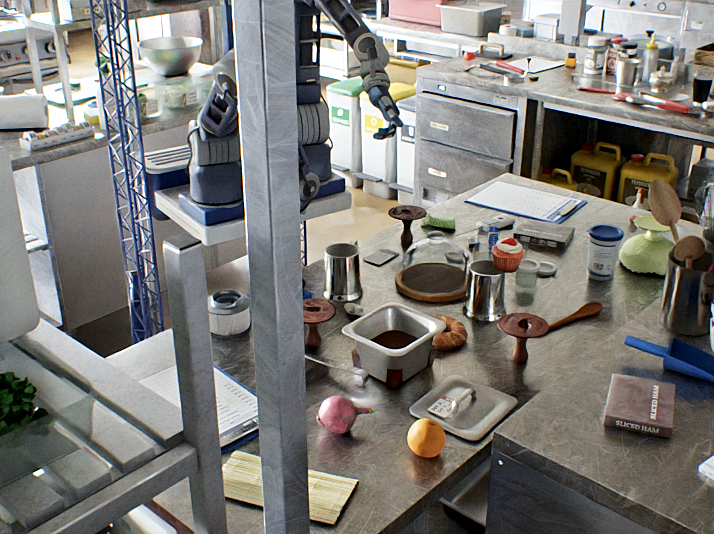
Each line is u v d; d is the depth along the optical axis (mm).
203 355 1045
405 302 2103
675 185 4061
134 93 2271
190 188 2389
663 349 1734
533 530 1572
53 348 1291
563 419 1589
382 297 2126
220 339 1947
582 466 1468
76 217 3208
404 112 4663
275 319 1074
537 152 3933
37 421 1077
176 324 1026
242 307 1945
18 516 976
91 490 1024
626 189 4075
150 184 2392
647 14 6310
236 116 2033
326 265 2093
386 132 1907
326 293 2116
